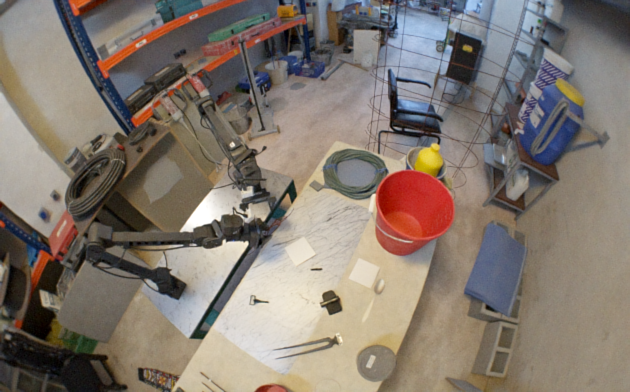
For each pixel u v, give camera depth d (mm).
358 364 569
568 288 662
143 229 1879
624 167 372
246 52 1982
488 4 1919
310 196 1116
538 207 1287
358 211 1045
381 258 908
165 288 786
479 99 2773
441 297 1366
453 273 1452
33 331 815
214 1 1965
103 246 469
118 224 1758
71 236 1008
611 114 452
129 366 1110
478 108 2626
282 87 3142
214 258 1002
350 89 2958
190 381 632
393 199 955
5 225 528
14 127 542
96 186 979
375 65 3434
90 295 1104
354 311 794
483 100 2760
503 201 1555
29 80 623
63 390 662
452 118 2488
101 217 1551
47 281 1146
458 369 1034
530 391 503
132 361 1143
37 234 989
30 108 739
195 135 2018
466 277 1416
